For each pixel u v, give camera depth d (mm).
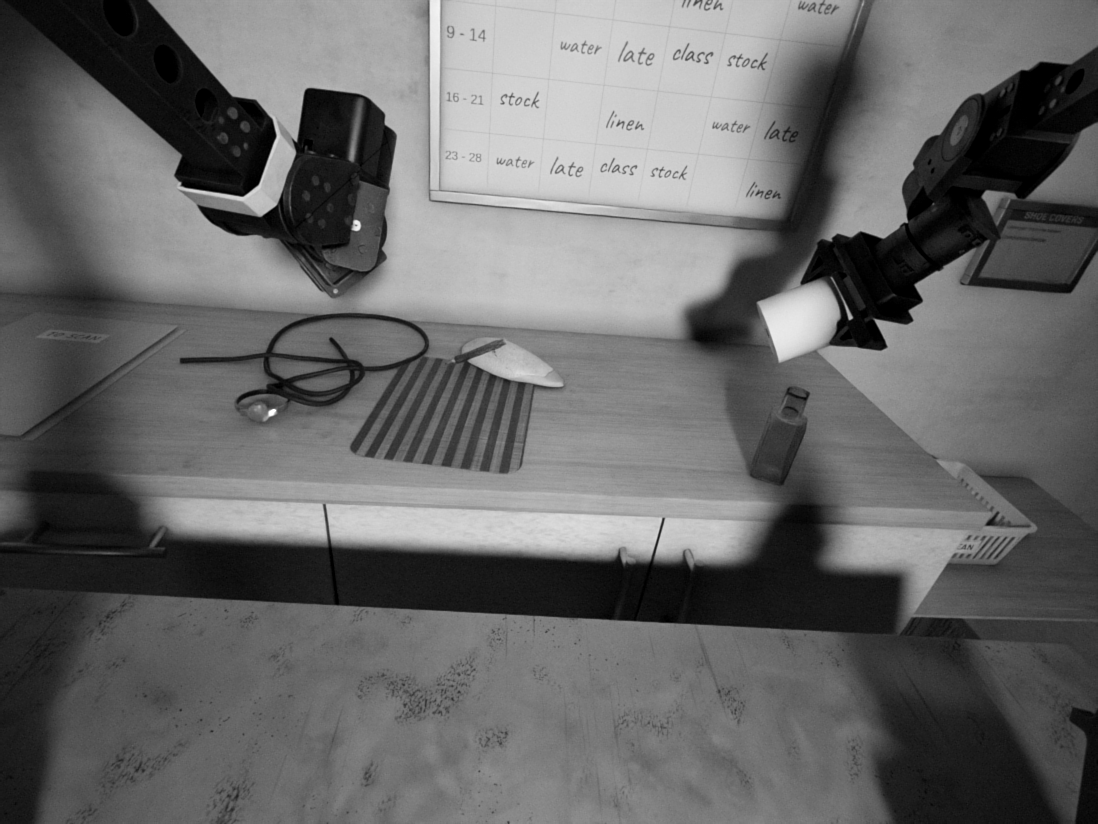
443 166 890
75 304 941
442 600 741
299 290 992
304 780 334
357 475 633
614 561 717
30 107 830
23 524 642
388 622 432
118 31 276
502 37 804
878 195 952
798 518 675
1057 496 1336
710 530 696
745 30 813
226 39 798
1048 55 854
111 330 861
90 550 612
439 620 438
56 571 683
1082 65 388
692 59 829
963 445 1242
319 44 806
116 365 775
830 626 806
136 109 289
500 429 738
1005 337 1105
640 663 422
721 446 755
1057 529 1129
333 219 400
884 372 1135
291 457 649
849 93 869
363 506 651
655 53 823
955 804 357
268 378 795
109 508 636
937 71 859
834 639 458
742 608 776
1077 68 392
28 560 671
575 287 1012
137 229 927
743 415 833
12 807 309
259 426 695
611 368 925
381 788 334
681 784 352
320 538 674
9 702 356
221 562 687
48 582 692
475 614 445
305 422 712
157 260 954
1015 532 964
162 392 740
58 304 935
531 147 881
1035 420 1215
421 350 916
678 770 359
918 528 710
